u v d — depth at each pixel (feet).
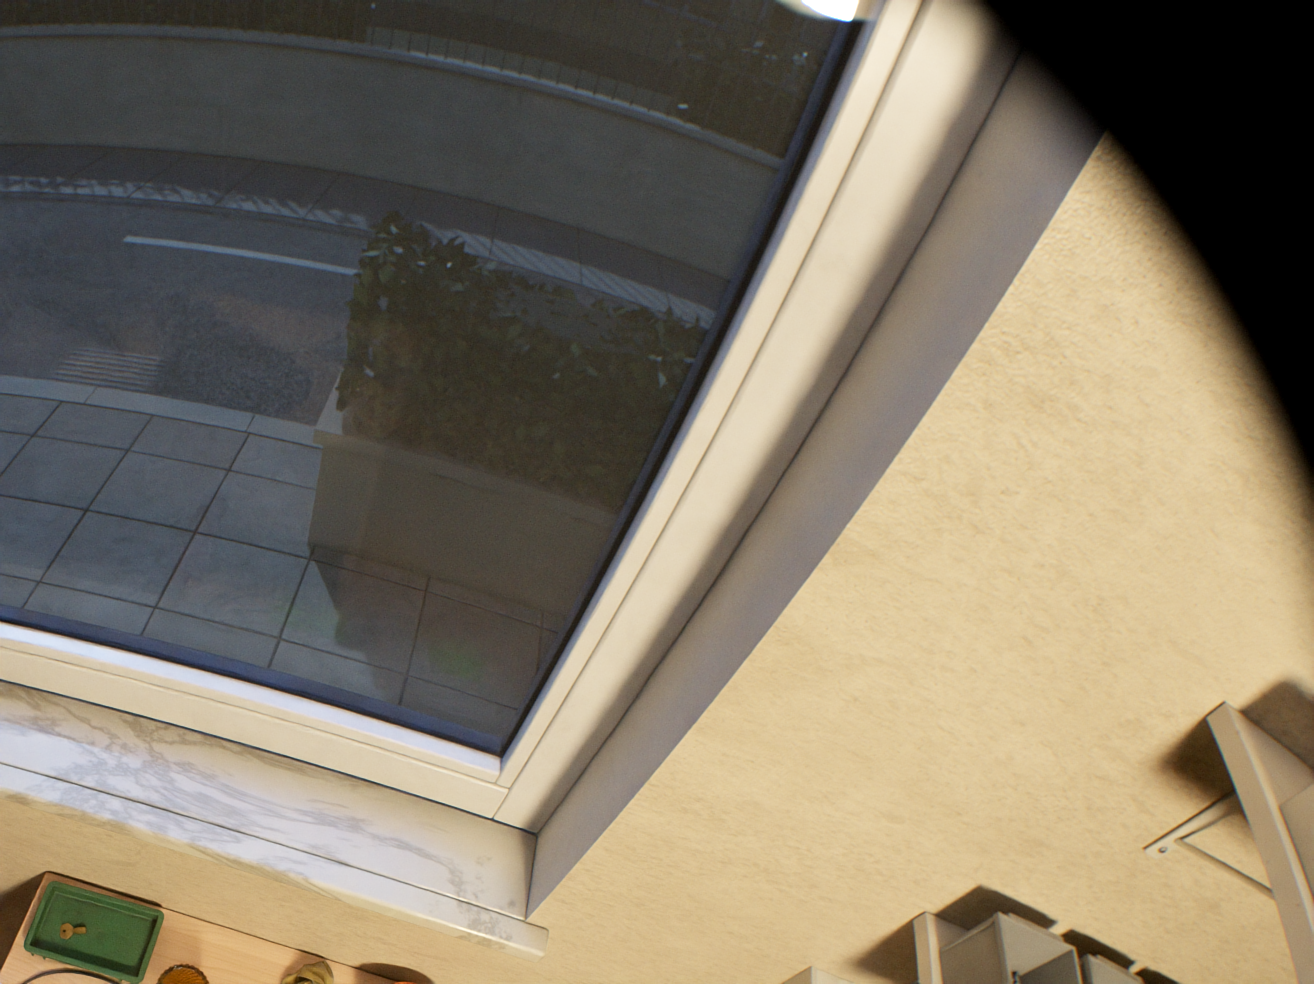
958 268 0.791
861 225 0.919
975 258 0.745
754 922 2.258
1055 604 1.025
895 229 0.891
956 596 1.136
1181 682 0.961
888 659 1.327
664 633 1.933
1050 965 1.619
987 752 1.369
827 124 0.827
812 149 0.888
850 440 1.148
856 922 2.049
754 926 2.274
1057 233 0.577
